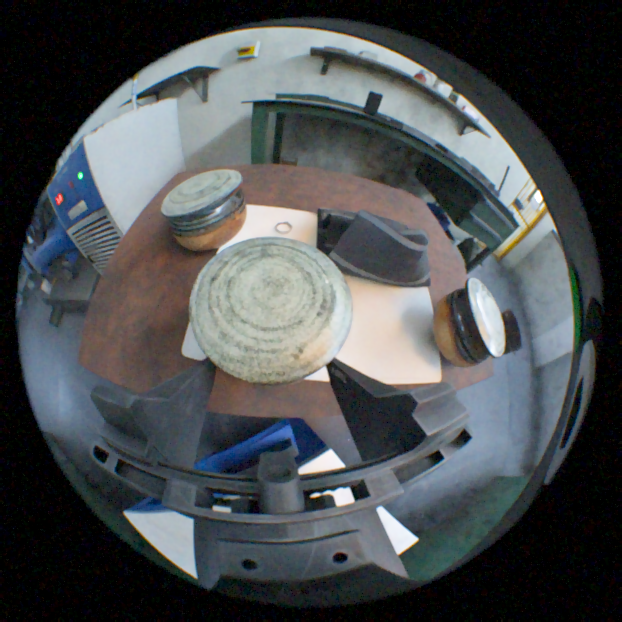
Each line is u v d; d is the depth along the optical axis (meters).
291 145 0.916
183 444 0.057
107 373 0.121
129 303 0.165
